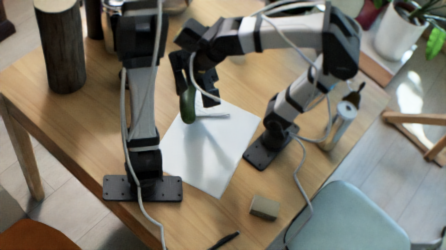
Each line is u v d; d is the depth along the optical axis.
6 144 2.054
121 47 0.800
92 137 1.168
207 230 1.059
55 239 1.363
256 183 1.109
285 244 1.272
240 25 0.891
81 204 1.924
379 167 1.995
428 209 1.901
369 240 1.349
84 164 1.135
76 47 1.099
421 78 2.250
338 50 0.766
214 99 1.025
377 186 1.952
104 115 1.197
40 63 1.279
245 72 1.261
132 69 0.845
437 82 2.243
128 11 0.748
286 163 1.133
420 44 2.373
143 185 1.031
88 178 1.167
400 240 1.340
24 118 1.250
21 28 2.373
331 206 1.405
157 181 1.101
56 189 1.955
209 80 1.042
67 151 1.152
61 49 1.071
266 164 1.120
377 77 2.189
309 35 0.787
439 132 2.091
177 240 1.049
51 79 1.184
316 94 0.914
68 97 1.224
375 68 2.162
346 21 0.781
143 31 0.815
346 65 0.787
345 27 0.777
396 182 1.961
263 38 0.848
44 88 1.239
